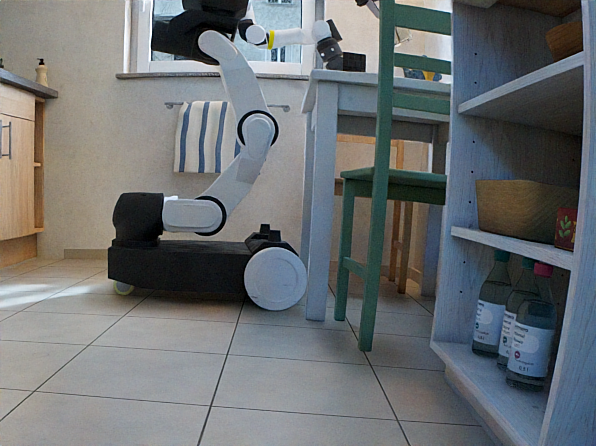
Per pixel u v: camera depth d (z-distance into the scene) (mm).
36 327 1542
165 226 1935
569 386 594
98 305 1833
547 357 840
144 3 2549
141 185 2817
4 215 2412
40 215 2924
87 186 2860
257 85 1795
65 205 2909
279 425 945
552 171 1008
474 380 917
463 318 1145
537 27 911
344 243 1641
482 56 960
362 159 2603
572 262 564
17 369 1191
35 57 2670
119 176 2819
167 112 2677
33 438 870
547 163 1005
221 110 2548
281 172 2690
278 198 2734
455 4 933
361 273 1418
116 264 1918
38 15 2590
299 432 919
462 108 979
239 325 1614
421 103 1171
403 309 1952
